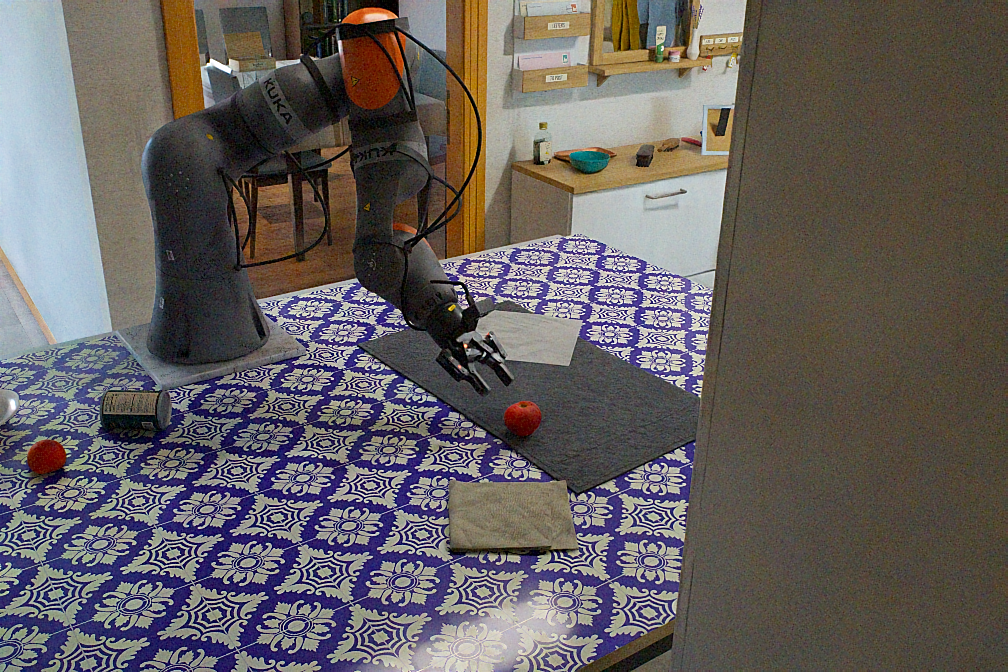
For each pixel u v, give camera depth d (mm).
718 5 3834
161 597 1321
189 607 1303
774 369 952
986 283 751
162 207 1804
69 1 2592
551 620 1295
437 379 1911
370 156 1765
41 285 4080
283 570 1378
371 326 2144
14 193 4181
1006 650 803
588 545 1444
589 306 2272
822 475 930
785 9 853
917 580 863
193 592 1331
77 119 2732
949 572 834
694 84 3910
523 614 1304
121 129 2777
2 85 3804
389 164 1759
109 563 1384
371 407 1812
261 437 1706
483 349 1759
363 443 1695
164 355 1930
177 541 1433
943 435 810
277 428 1735
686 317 2225
